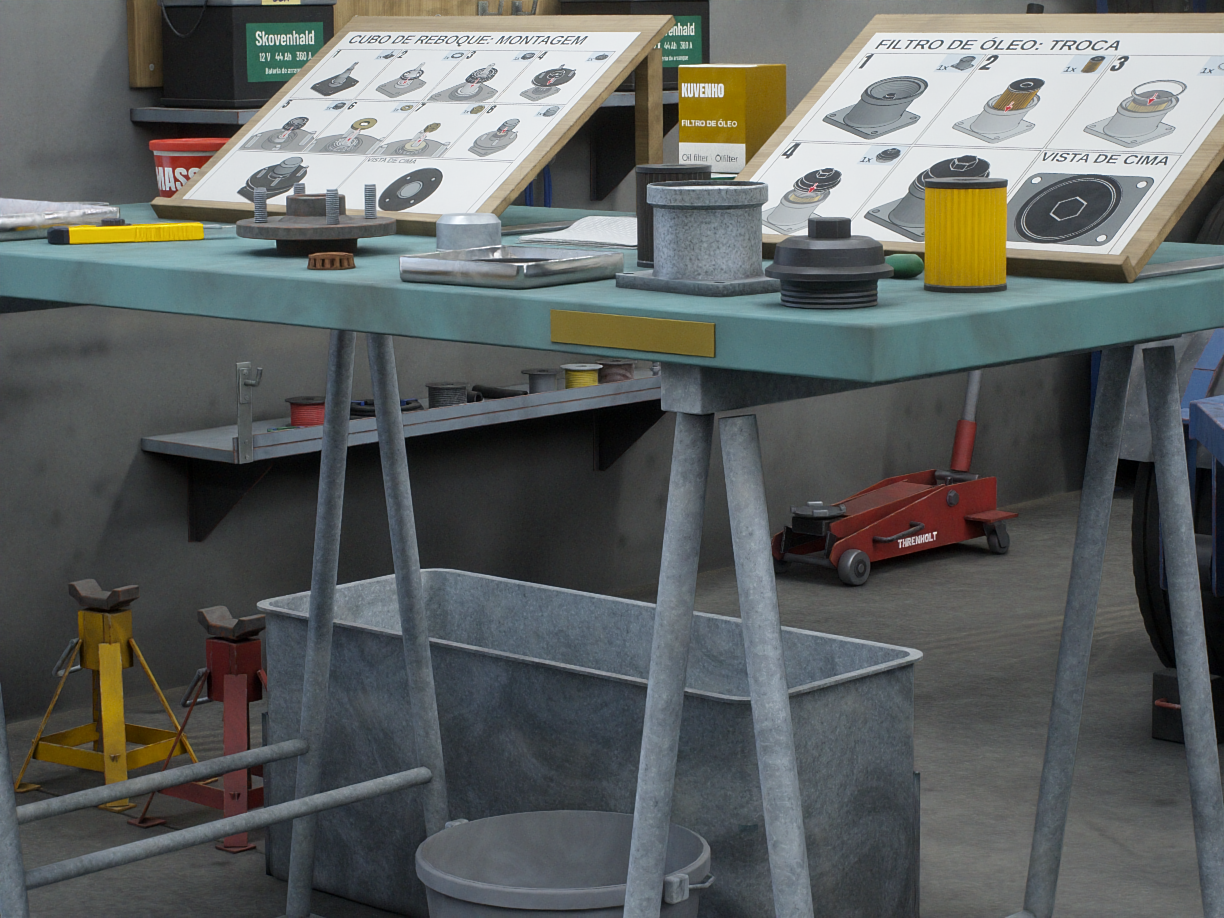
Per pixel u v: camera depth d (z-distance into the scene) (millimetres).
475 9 5047
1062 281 2335
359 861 3586
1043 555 5776
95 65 4510
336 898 3621
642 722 3244
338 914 3558
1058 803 2750
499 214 2816
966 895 3609
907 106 2643
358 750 3563
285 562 4880
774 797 2228
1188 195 2367
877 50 2741
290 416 4858
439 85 3056
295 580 4899
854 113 2672
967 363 2124
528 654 3775
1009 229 2429
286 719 3646
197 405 4715
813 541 5661
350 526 4976
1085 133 2491
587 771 3309
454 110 2999
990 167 2511
